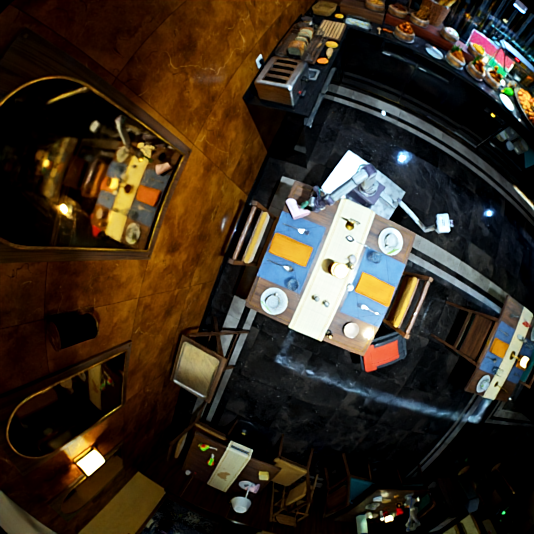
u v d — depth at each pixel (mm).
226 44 743
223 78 910
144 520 1066
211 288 2202
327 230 1360
